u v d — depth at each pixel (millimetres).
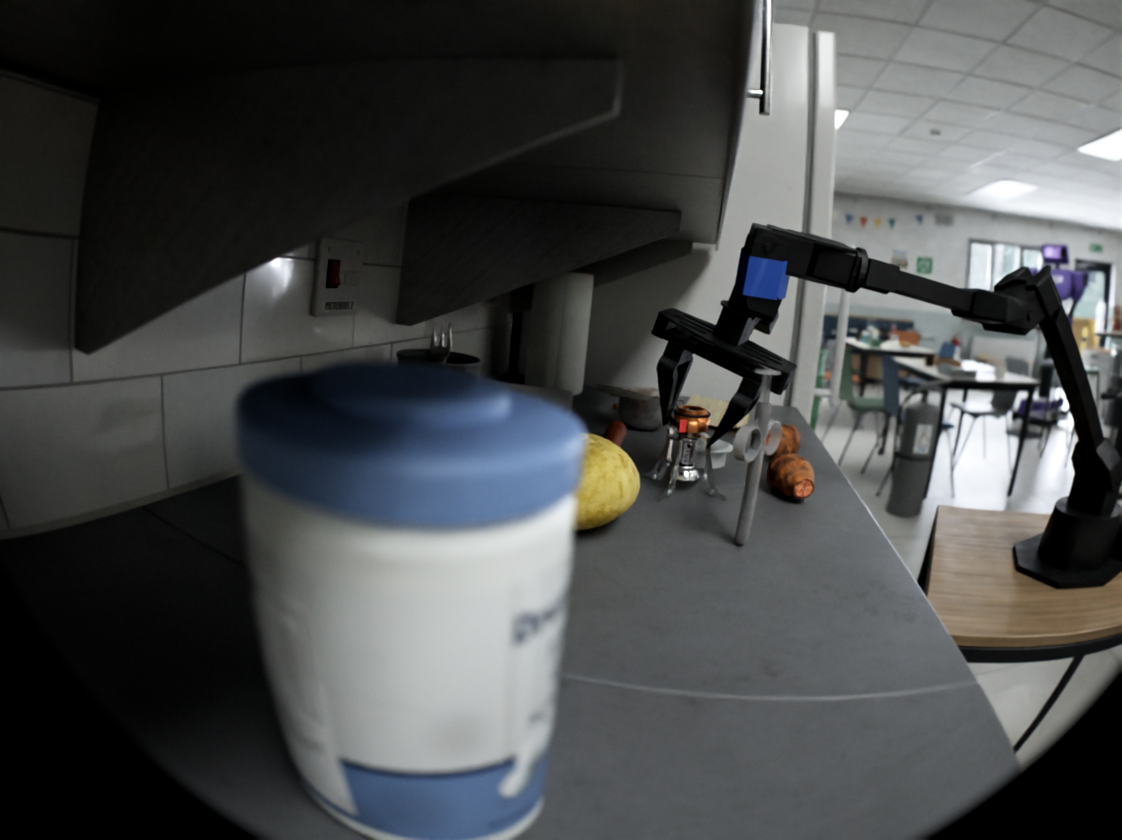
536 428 165
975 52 3087
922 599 356
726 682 276
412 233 800
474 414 158
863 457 4015
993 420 5289
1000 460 3745
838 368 1217
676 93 275
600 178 546
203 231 275
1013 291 558
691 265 1259
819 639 319
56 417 275
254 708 185
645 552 462
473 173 589
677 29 202
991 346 7867
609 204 734
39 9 155
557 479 151
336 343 656
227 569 311
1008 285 581
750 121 1251
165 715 141
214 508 394
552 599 154
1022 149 4742
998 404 3697
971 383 2980
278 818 107
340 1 193
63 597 178
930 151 5518
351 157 258
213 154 276
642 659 301
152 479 371
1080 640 339
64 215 288
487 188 695
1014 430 4649
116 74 269
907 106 4355
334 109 261
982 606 481
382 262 749
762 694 261
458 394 165
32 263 259
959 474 3477
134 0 173
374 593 122
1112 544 470
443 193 789
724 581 412
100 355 326
